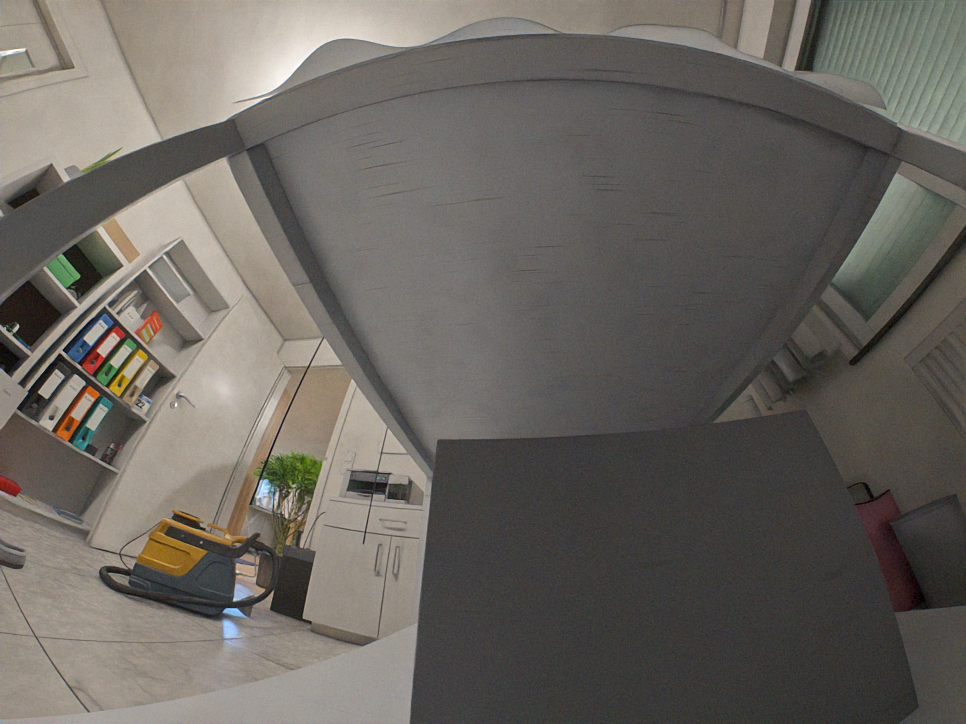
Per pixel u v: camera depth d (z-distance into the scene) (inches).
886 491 18.59
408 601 39.63
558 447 8.68
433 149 11.32
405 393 26.63
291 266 14.44
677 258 14.65
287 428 194.72
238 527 77.15
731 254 13.84
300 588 45.89
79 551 21.50
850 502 5.17
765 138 8.64
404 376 24.57
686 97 8.36
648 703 3.73
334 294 17.91
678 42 8.84
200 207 67.97
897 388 19.70
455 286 17.31
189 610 25.46
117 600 16.62
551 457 8.49
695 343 19.92
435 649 5.27
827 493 5.66
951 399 11.22
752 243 13.02
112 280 36.99
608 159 11.13
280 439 215.02
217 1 27.66
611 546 6.51
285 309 103.80
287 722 5.03
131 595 19.34
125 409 44.30
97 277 39.36
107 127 32.43
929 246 14.62
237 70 41.27
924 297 15.24
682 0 29.96
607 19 36.63
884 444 21.03
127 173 4.73
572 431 31.48
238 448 78.20
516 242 14.90
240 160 9.66
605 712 3.81
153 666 10.44
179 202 60.53
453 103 9.76
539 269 16.13
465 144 11.14
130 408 43.49
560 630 5.32
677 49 6.24
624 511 7.07
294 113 8.53
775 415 7.93
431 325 19.88
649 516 6.83
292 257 13.99
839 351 30.01
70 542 22.01
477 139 10.95
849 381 28.06
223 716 4.05
